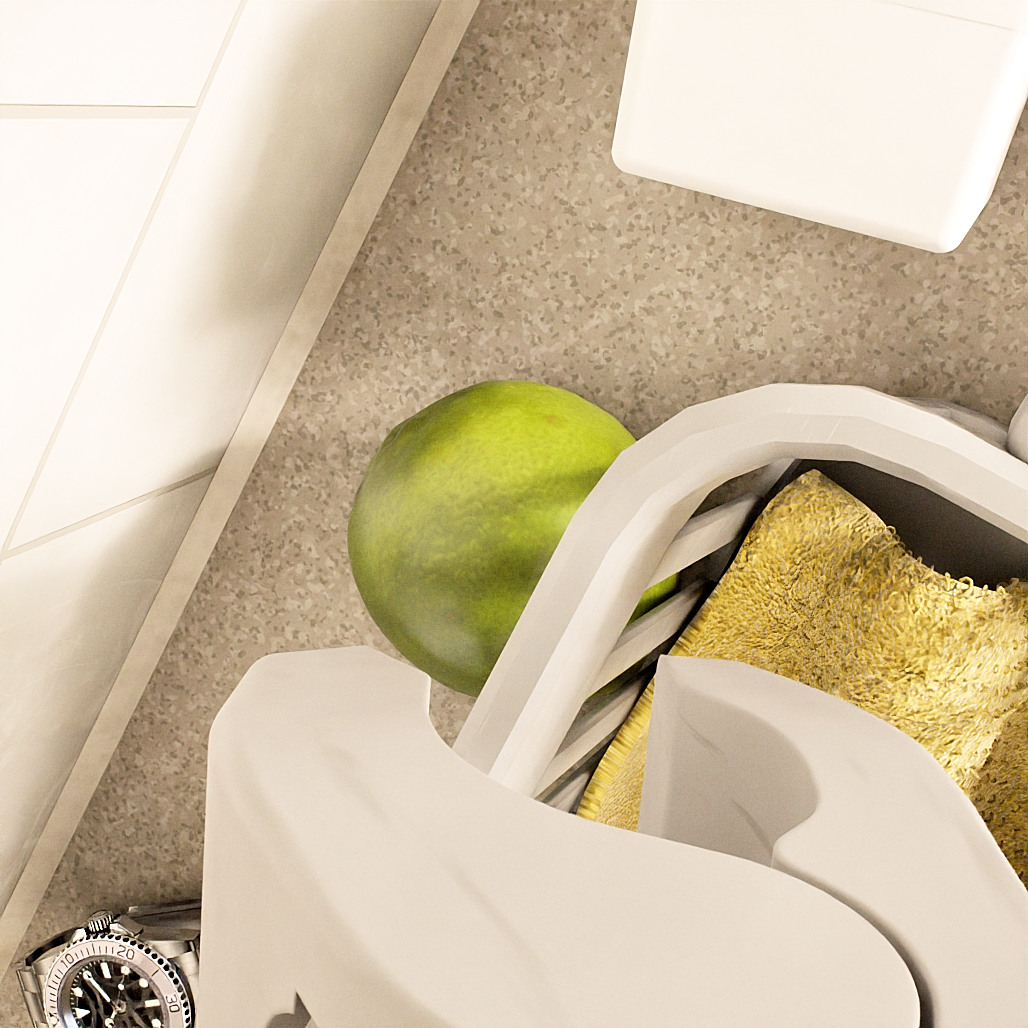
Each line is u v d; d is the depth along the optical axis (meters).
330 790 0.171
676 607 0.351
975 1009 0.143
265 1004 0.164
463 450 0.352
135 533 0.407
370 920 0.148
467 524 0.346
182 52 0.294
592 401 0.405
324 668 0.220
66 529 0.367
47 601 0.381
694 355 0.395
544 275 0.402
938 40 0.274
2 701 0.391
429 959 0.143
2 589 0.355
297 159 0.367
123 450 0.371
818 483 0.368
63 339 0.315
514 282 0.405
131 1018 0.432
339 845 0.160
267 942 0.163
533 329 0.406
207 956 0.188
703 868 0.162
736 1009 0.140
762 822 0.201
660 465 0.258
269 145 0.349
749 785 0.205
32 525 0.350
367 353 0.420
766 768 0.200
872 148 0.282
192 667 0.455
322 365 0.424
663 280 0.394
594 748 0.425
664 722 0.233
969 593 0.334
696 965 0.146
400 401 0.420
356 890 0.153
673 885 0.158
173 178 0.318
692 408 0.257
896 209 0.283
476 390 0.367
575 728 0.332
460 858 0.160
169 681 0.458
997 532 0.379
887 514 0.386
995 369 0.376
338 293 0.419
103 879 0.478
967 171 0.278
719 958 0.147
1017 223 0.368
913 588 0.335
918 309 0.378
